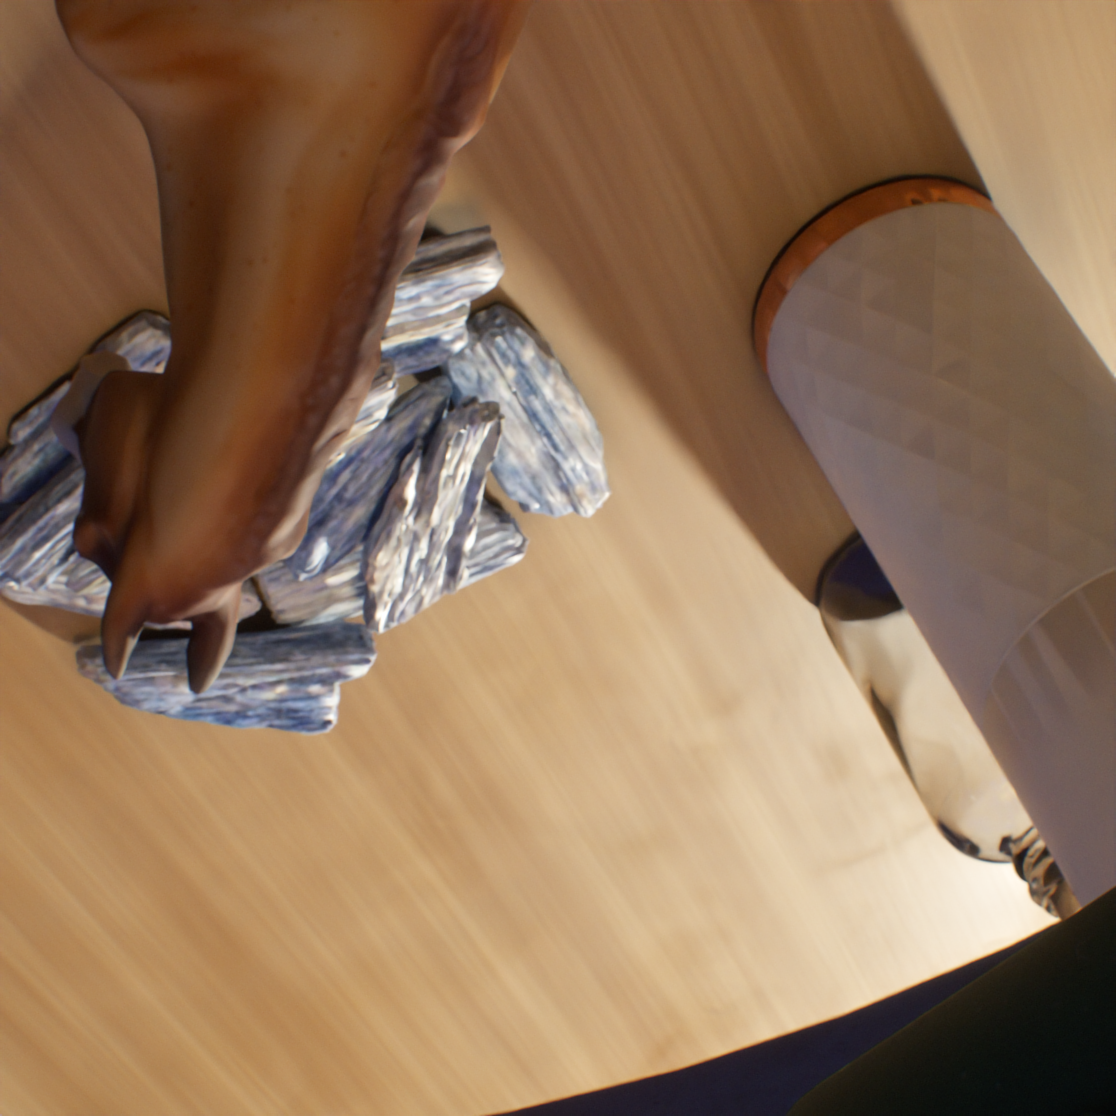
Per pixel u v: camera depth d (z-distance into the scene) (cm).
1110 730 51.7
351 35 38.1
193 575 39.6
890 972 79.2
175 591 39.8
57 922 66.6
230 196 38.8
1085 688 52.3
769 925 75.9
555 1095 77.7
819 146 59.2
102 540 40.7
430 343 57.3
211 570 39.4
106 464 40.4
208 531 39.1
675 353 61.6
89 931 67.2
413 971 72.2
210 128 39.2
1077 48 59.9
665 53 56.4
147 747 63.9
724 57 56.9
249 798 66.1
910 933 78.3
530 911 72.2
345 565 61.4
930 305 58.0
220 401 38.6
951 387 56.7
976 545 54.9
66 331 55.9
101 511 40.6
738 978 77.0
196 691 40.9
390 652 64.6
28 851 64.8
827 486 65.9
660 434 63.0
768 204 59.8
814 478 65.5
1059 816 52.5
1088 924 11.7
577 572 64.9
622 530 64.5
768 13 56.6
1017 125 60.7
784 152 59.0
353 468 58.7
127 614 40.0
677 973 76.0
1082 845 51.9
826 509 66.3
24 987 67.7
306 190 38.4
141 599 39.9
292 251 38.4
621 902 73.2
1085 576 53.4
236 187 38.8
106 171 53.8
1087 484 54.6
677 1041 77.9
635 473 63.5
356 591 61.9
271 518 38.9
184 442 39.0
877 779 73.5
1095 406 56.2
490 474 62.1
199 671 40.8
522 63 55.4
